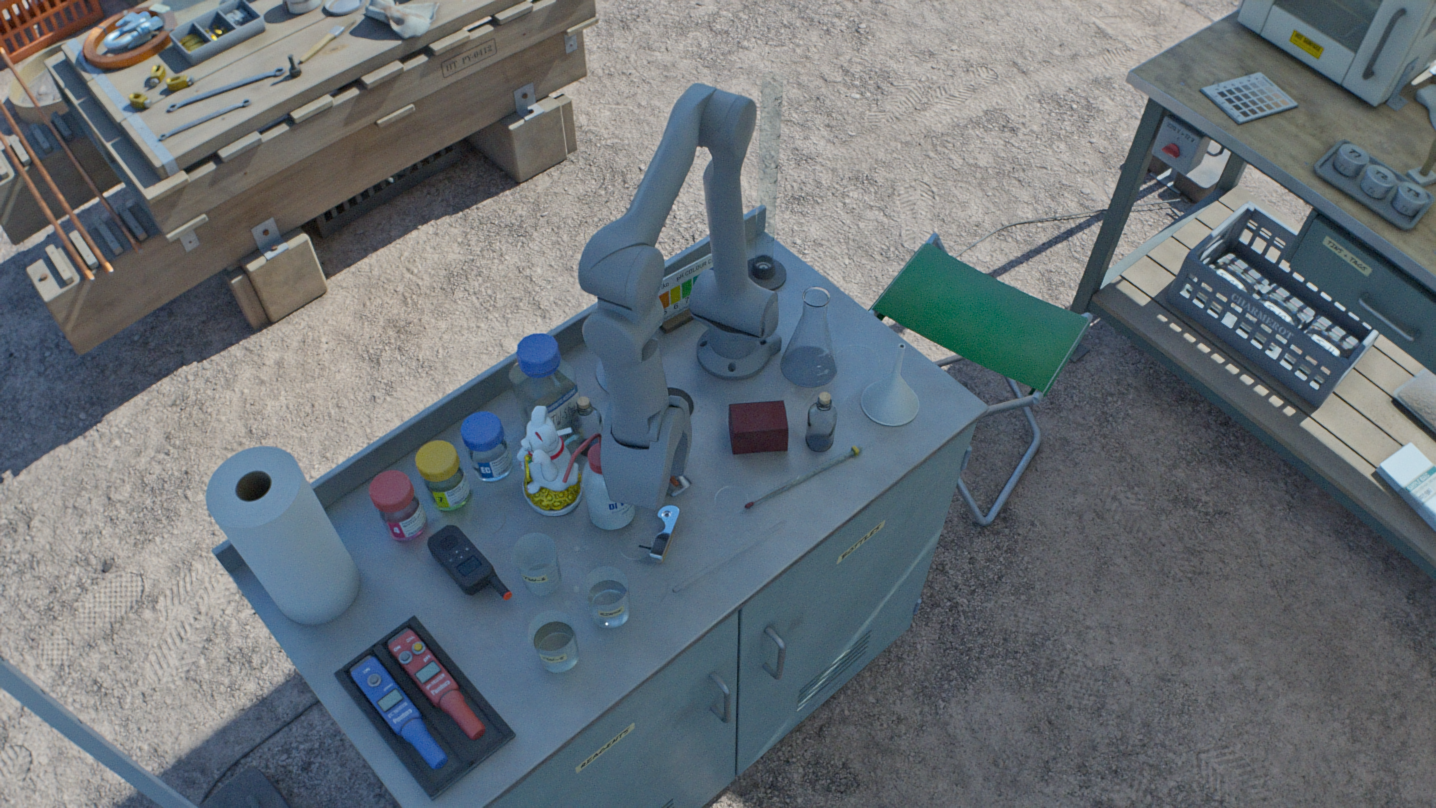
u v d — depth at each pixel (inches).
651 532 55.10
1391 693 88.09
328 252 104.90
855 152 117.37
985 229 112.54
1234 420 101.87
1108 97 126.64
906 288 83.03
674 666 53.44
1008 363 80.18
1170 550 93.73
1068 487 96.33
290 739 79.33
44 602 83.15
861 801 80.47
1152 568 92.65
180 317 99.55
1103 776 82.74
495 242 106.81
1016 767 82.66
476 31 94.16
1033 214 114.37
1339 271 75.82
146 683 80.45
